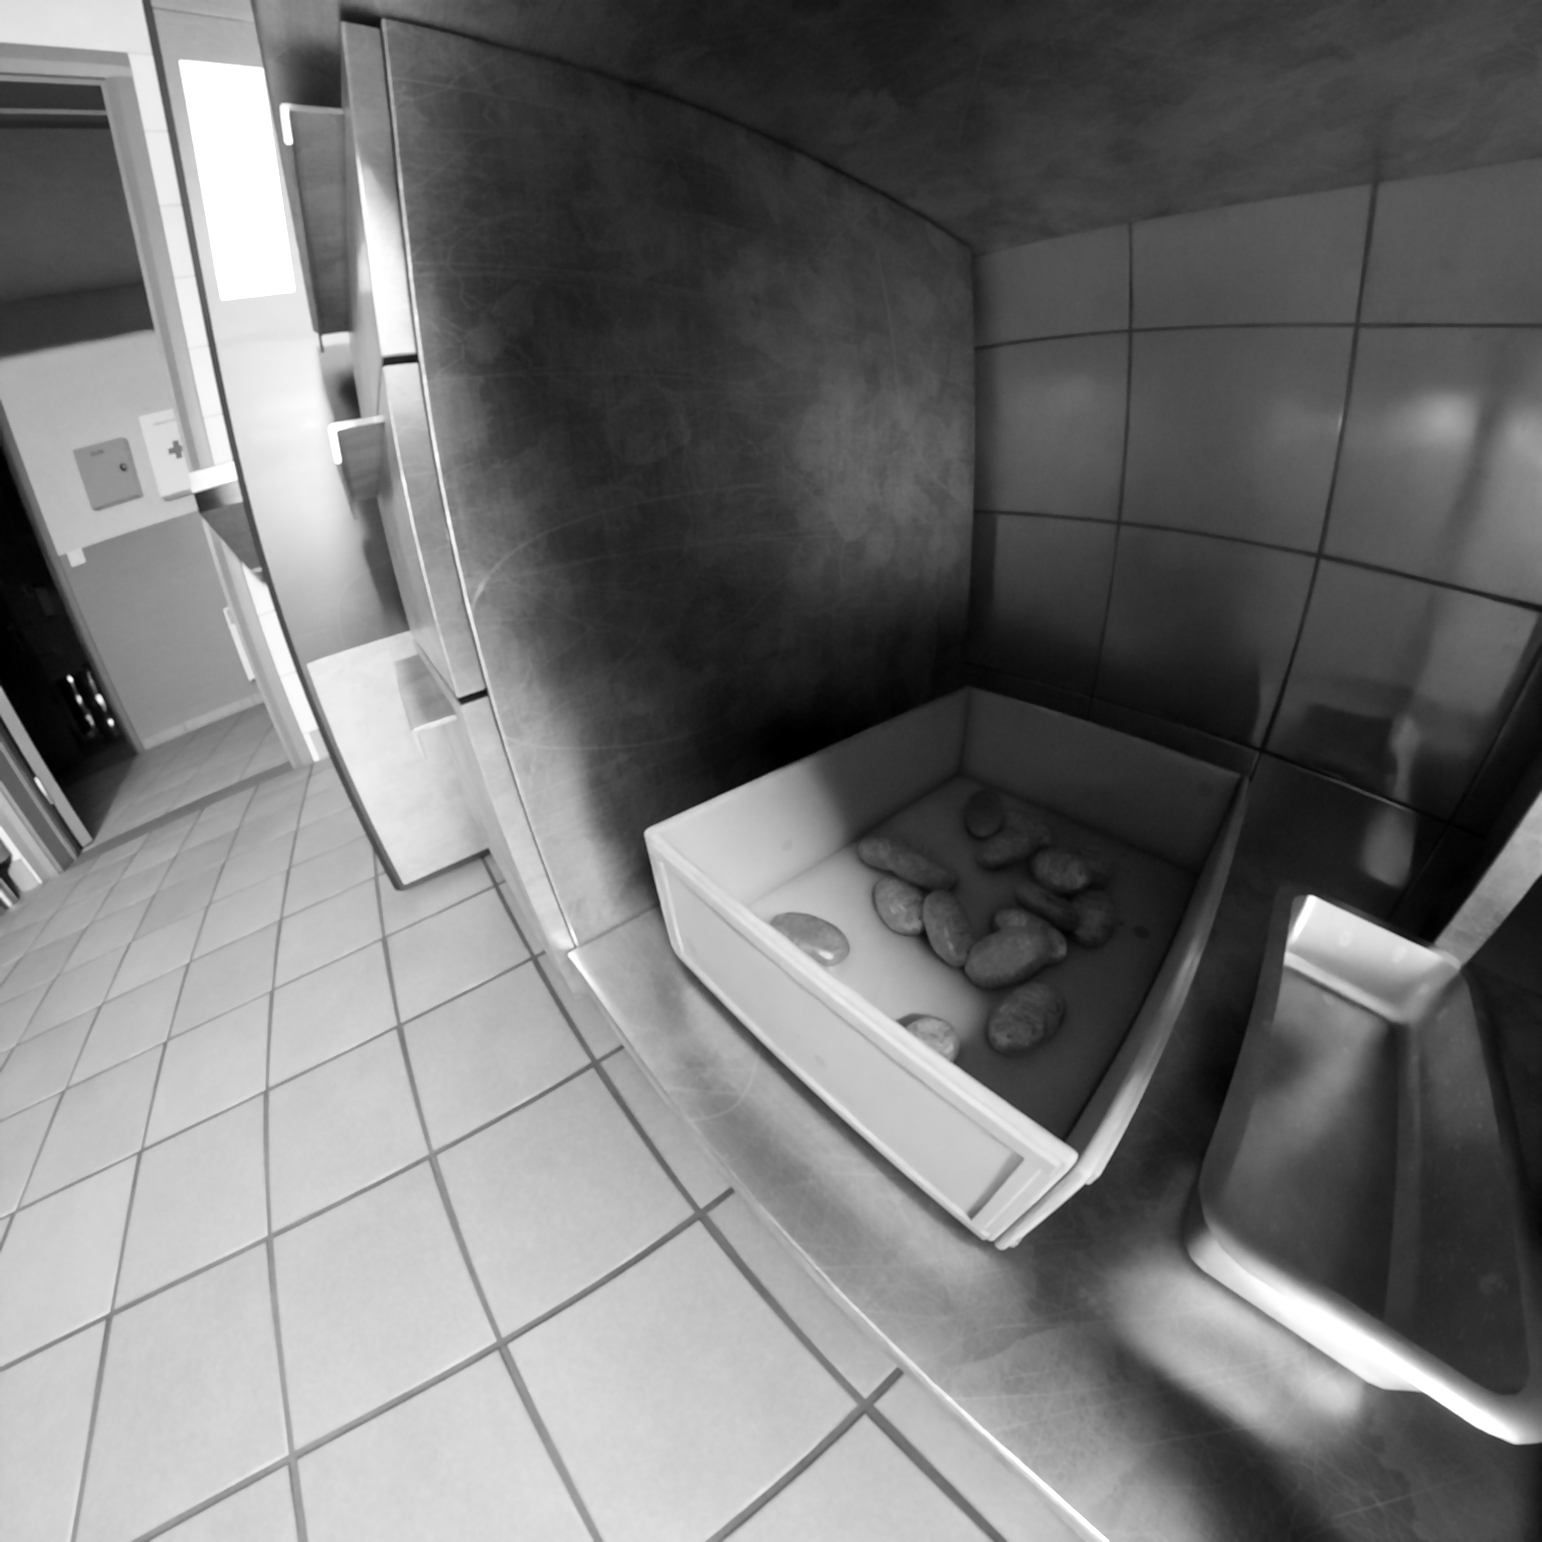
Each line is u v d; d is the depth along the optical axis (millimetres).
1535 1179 116
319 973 627
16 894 793
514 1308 300
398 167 136
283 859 904
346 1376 227
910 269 350
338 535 538
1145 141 180
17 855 789
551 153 171
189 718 2117
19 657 1675
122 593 1653
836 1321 295
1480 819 244
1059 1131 233
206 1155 363
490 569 267
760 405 329
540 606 296
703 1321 300
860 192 286
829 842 467
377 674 642
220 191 256
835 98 188
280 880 837
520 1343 276
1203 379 312
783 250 279
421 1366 247
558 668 319
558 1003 595
